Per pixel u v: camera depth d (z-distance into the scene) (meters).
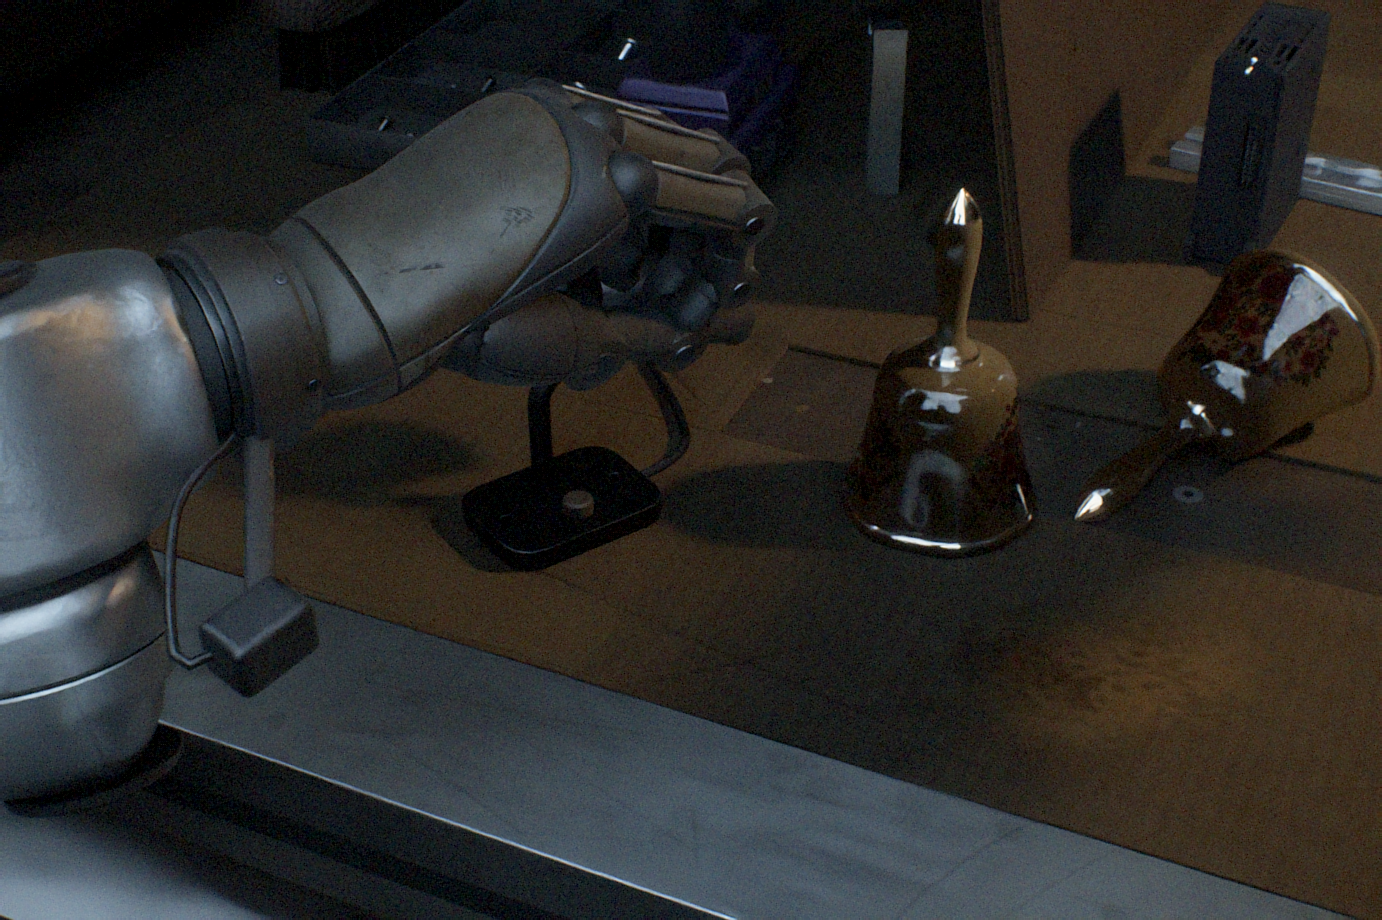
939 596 0.728
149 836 0.712
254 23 1.227
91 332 0.502
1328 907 0.598
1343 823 0.627
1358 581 0.737
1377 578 0.738
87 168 1.055
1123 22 0.996
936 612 0.720
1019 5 0.847
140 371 0.512
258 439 0.537
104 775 0.527
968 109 1.094
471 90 1.072
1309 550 0.753
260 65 1.171
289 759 0.660
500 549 0.747
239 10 1.246
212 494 0.790
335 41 1.106
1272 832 0.624
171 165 1.049
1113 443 0.817
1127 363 0.865
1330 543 0.757
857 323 0.898
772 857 0.619
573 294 0.600
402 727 0.673
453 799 0.643
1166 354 0.796
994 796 0.640
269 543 0.516
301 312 0.532
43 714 0.509
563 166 0.551
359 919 0.677
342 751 0.663
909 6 1.226
